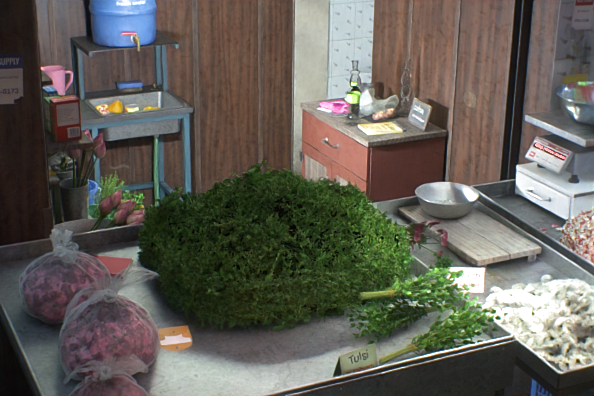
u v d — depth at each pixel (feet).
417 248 12.504
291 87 21.532
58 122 12.603
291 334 10.191
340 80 21.971
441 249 12.497
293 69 21.387
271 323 10.255
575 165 13.186
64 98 12.646
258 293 10.089
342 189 11.633
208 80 20.698
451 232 12.614
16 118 11.237
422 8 16.778
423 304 10.443
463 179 16.435
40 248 11.484
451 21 16.105
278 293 10.155
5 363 12.108
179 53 20.258
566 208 13.098
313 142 17.707
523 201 13.858
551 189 13.307
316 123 17.500
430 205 12.853
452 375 9.714
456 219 12.991
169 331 10.156
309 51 21.364
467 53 15.849
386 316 10.267
